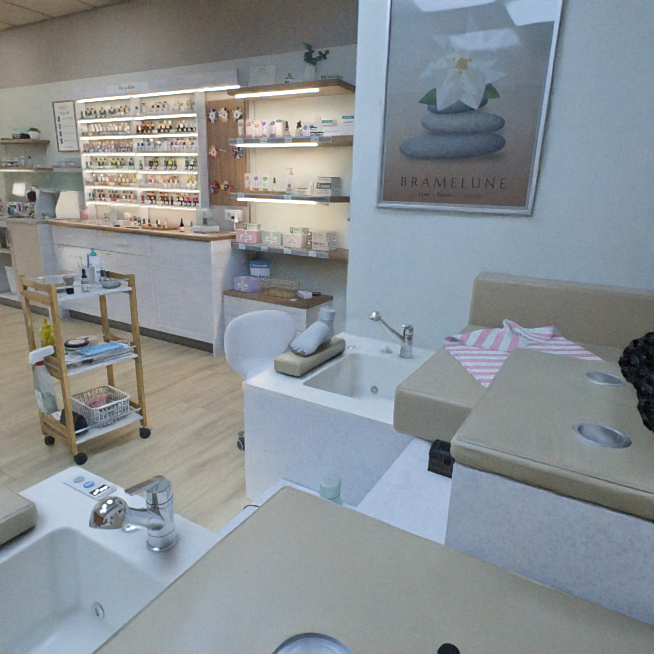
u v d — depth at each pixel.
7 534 0.864
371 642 0.514
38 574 0.894
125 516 0.695
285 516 0.704
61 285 2.076
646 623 0.553
